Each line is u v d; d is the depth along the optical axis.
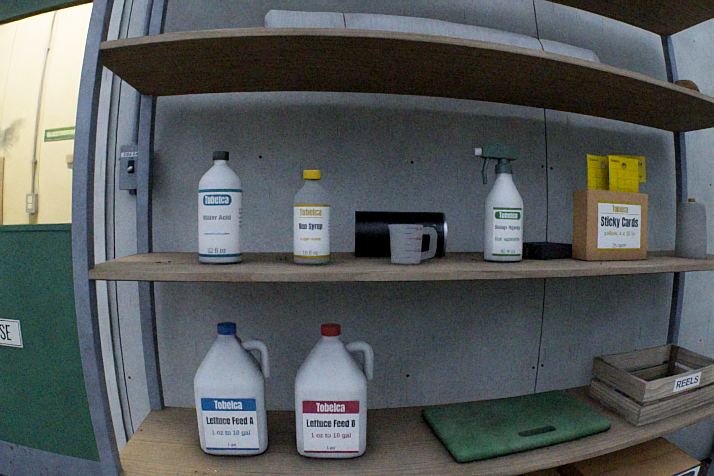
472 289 1.274
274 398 1.240
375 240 1.021
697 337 1.391
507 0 1.227
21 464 1.336
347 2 1.183
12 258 1.294
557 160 1.275
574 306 1.313
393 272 0.791
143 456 0.866
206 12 1.146
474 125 1.243
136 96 1.116
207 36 0.730
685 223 0.999
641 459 1.089
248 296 1.214
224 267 0.823
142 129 1.073
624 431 0.934
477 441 0.935
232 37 0.737
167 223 1.179
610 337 1.338
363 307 1.246
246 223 1.201
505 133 1.253
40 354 1.326
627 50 1.280
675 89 0.831
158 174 1.167
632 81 0.836
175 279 0.755
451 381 1.287
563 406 1.082
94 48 0.705
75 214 0.725
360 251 1.038
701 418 0.909
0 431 1.320
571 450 0.891
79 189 0.723
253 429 0.912
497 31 0.948
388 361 1.264
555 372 1.323
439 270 0.803
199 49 0.782
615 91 0.935
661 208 1.329
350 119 1.208
